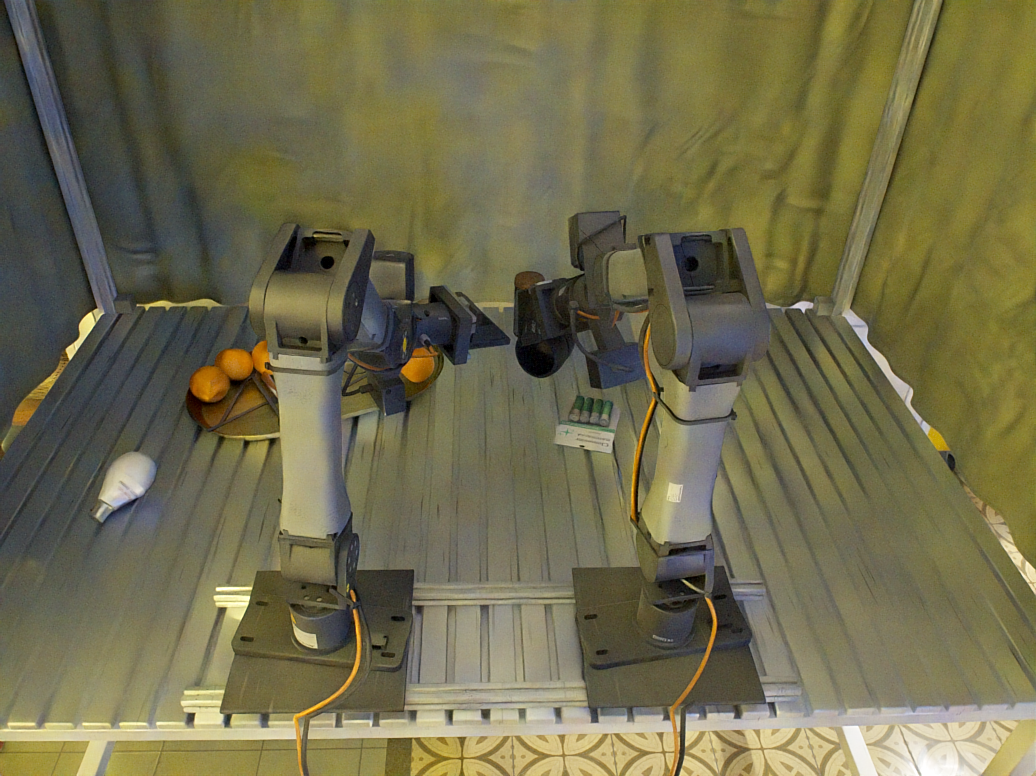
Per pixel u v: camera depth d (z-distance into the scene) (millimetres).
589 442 1218
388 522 1077
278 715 849
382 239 1452
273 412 1253
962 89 1175
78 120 1300
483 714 870
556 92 1315
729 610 930
